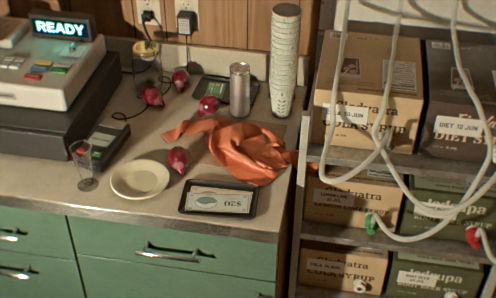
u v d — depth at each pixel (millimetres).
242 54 1949
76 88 1718
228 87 1966
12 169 1658
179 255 1648
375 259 1845
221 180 1637
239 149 1699
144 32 1985
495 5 1698
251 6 1867
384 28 1793
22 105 1686
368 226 1708
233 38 1945
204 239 1593
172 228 1551
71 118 1658
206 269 1665
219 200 1573
